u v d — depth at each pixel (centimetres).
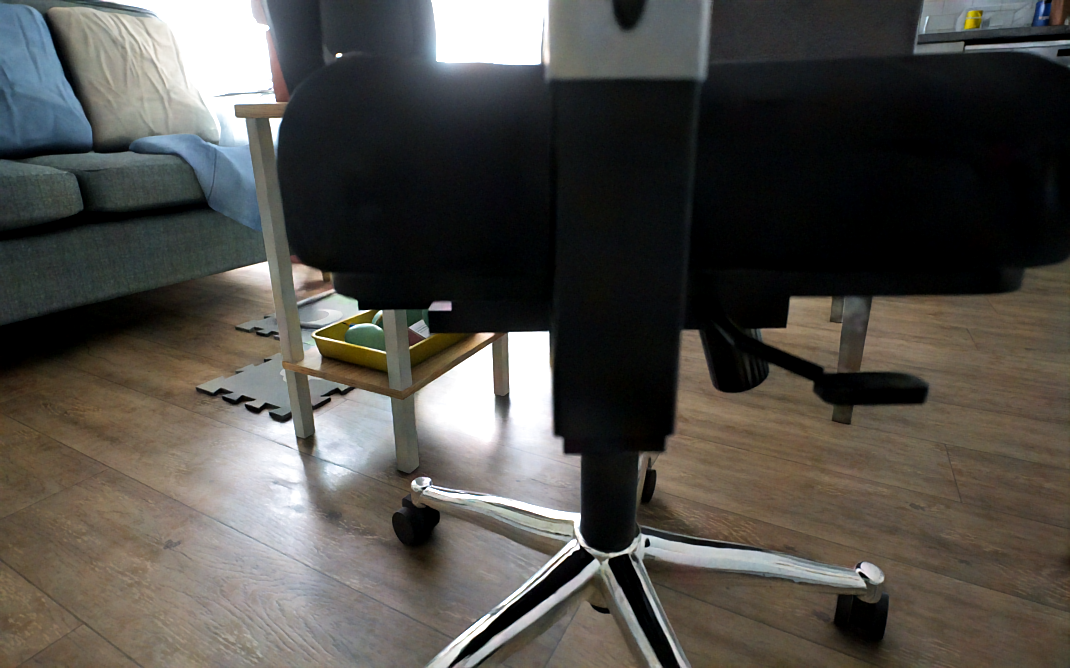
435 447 104.8
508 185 26.5
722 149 26.5
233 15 249.4
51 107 157.6
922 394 31.7
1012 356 142.8
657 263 22.7
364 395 125.0
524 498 90.4
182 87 190.7
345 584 73.8
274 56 87.1
